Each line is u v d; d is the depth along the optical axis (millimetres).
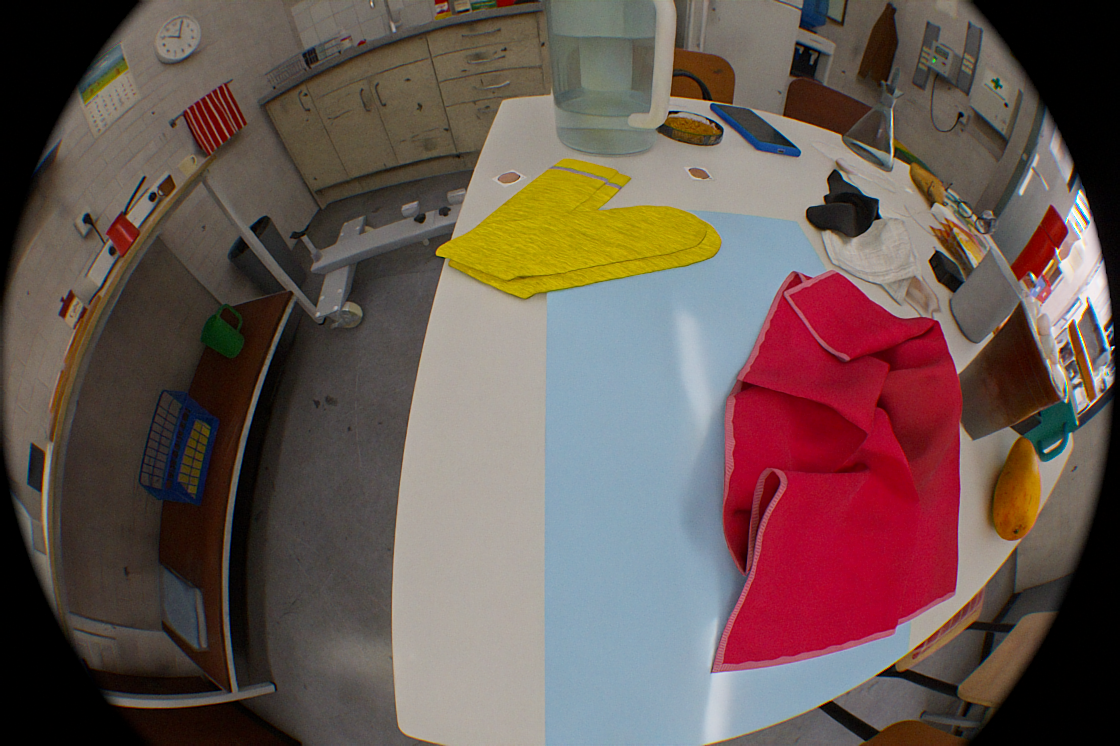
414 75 1111
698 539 146
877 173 335
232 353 884
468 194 297
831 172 287
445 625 135
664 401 183
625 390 188
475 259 232
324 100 1105
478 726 105
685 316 208
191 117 555
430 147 1494
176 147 576
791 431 160
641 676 115
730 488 133
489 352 208
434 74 1125
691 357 194
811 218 253
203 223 888
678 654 119
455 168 1691
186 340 883
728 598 130
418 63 1057
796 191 285
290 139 1243
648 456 169
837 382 150
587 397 187
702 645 120
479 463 176
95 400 380
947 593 85
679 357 195
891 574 105
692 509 154
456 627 134
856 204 238
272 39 802
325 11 876
